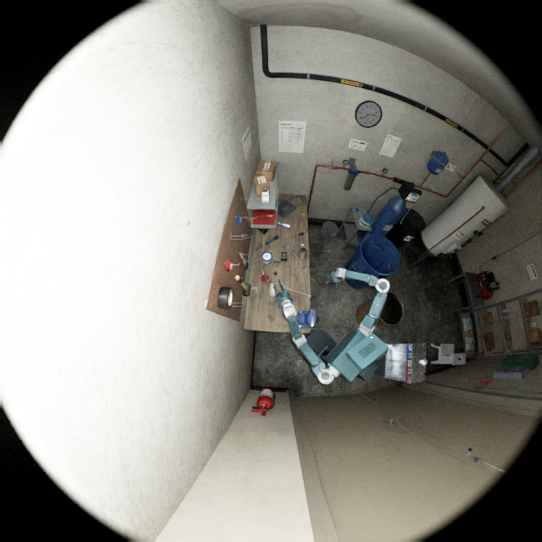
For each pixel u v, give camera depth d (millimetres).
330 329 2230
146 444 215
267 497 312
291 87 949
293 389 1845
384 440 721
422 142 1137
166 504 155
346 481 431
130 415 207
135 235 278
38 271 85
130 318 269
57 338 106
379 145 1363
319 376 887
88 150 122
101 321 195
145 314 317
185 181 433
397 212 1778
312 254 2704
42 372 69
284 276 1617
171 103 258
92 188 154
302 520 198
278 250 1732
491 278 1513
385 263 2112
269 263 1657
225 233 804
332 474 503
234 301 1037
